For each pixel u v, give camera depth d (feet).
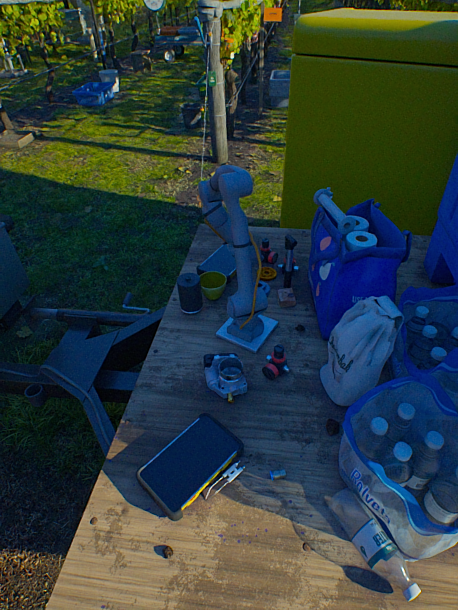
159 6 9.829
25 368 4.328
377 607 2.301
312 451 3.048
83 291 7.529
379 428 2.443
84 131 15.022
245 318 3.802
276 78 18.279
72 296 7.429
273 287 4.619
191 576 2.426
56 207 10.122
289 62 25.562
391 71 5.154
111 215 9.907
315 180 6.544
